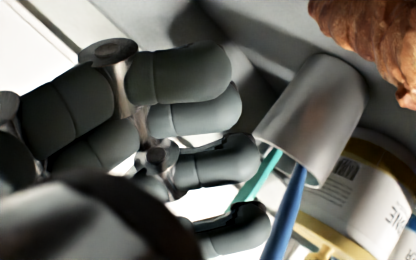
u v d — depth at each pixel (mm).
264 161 284
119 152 90
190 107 92
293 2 232
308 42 265
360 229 268
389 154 288
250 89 381
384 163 286
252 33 316
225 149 98
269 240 205
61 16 285
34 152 64
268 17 273
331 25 170
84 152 83
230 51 360
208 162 98
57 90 67
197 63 76
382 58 142
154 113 93
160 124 93
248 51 357
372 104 275
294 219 212
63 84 68
